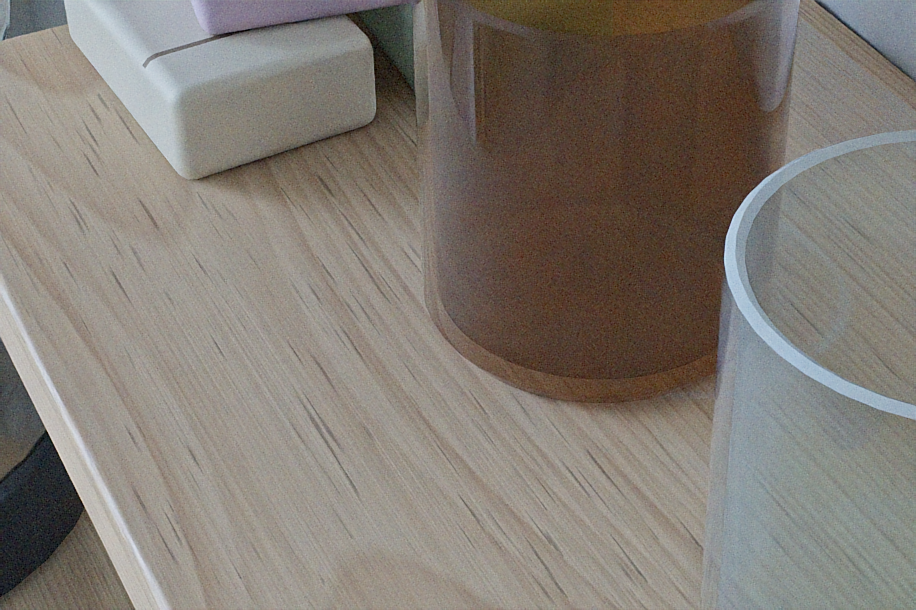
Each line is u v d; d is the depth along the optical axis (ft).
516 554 1.232
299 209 1.511
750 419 1.320
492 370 1.364
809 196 1.509
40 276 1.455
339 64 1.540
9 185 1.544
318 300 1.427
